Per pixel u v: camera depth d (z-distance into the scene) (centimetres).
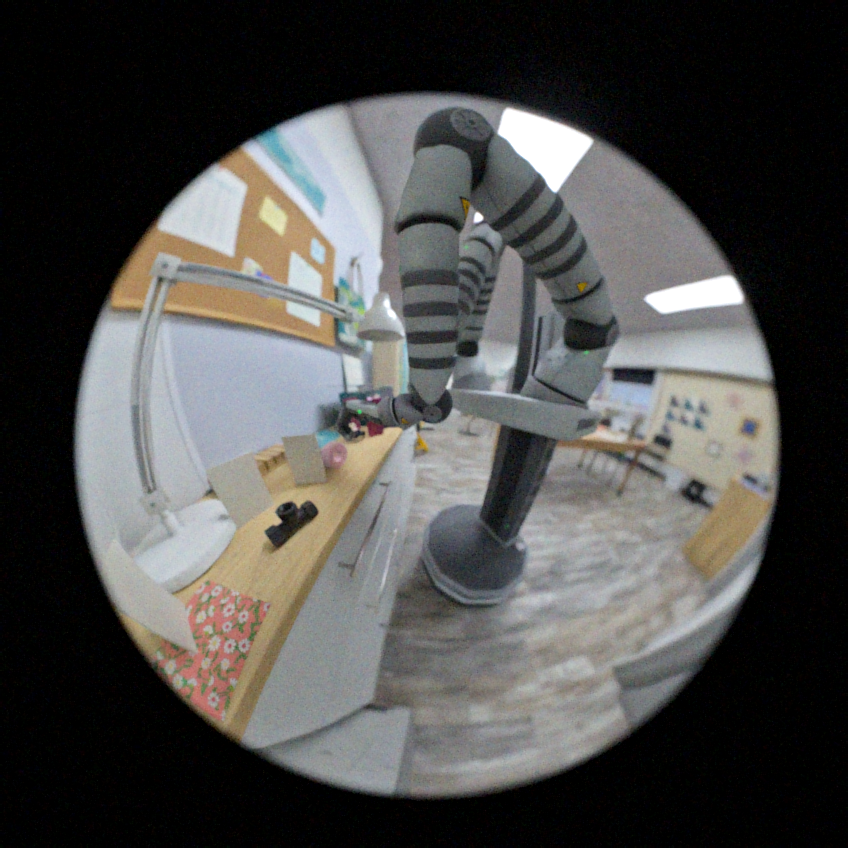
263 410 38.0
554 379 28.6
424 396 24.4
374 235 77.7
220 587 9.1
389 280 196.8
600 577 66.1
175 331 11.0
